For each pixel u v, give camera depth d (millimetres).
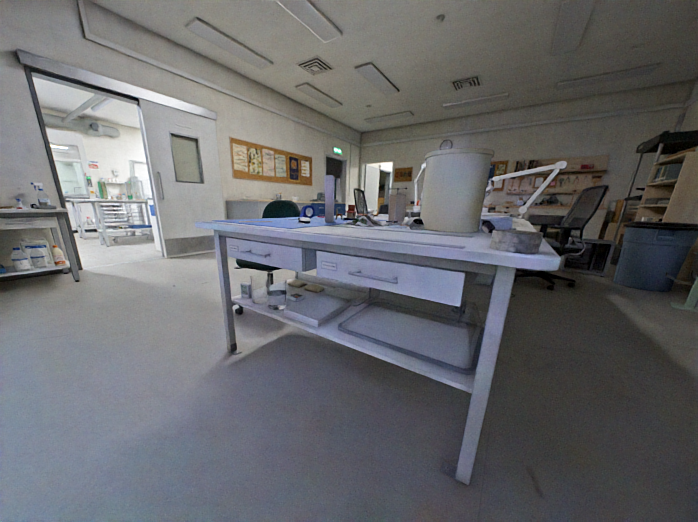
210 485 782
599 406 1128
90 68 2919
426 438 955
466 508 736
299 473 822
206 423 1001
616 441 959
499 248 595
